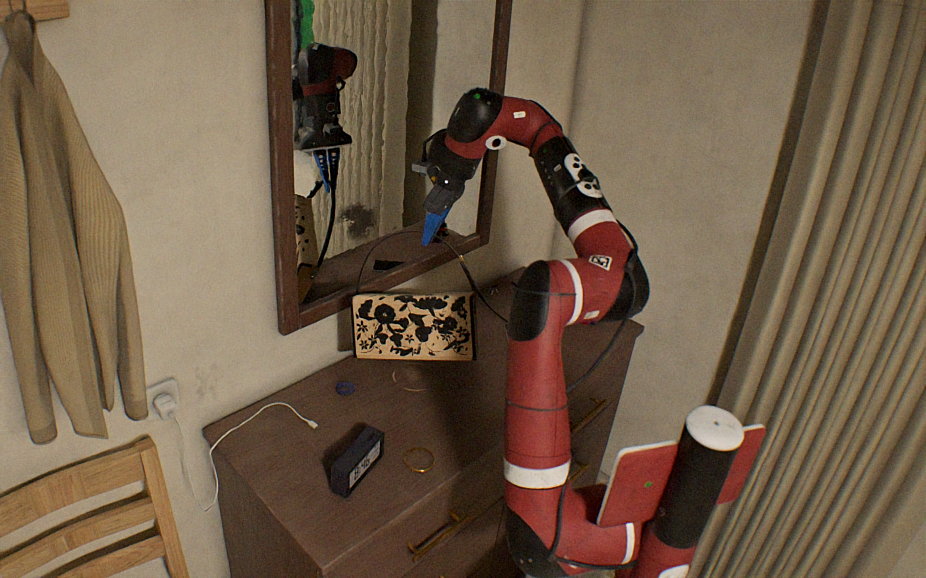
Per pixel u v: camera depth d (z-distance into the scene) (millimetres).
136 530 1361
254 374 1454
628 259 1001
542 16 1746
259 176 1289
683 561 879
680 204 1789
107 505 1285
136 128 1081
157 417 1292
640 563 927
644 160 1847
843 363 1393
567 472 947
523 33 1712
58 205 914
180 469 1393
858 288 1329
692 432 809
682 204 1784
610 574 1929
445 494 1309
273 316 1436
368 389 1521
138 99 1067
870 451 1367
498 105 1198
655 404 2007
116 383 1212
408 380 1555
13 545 1156
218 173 1222
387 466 1300
